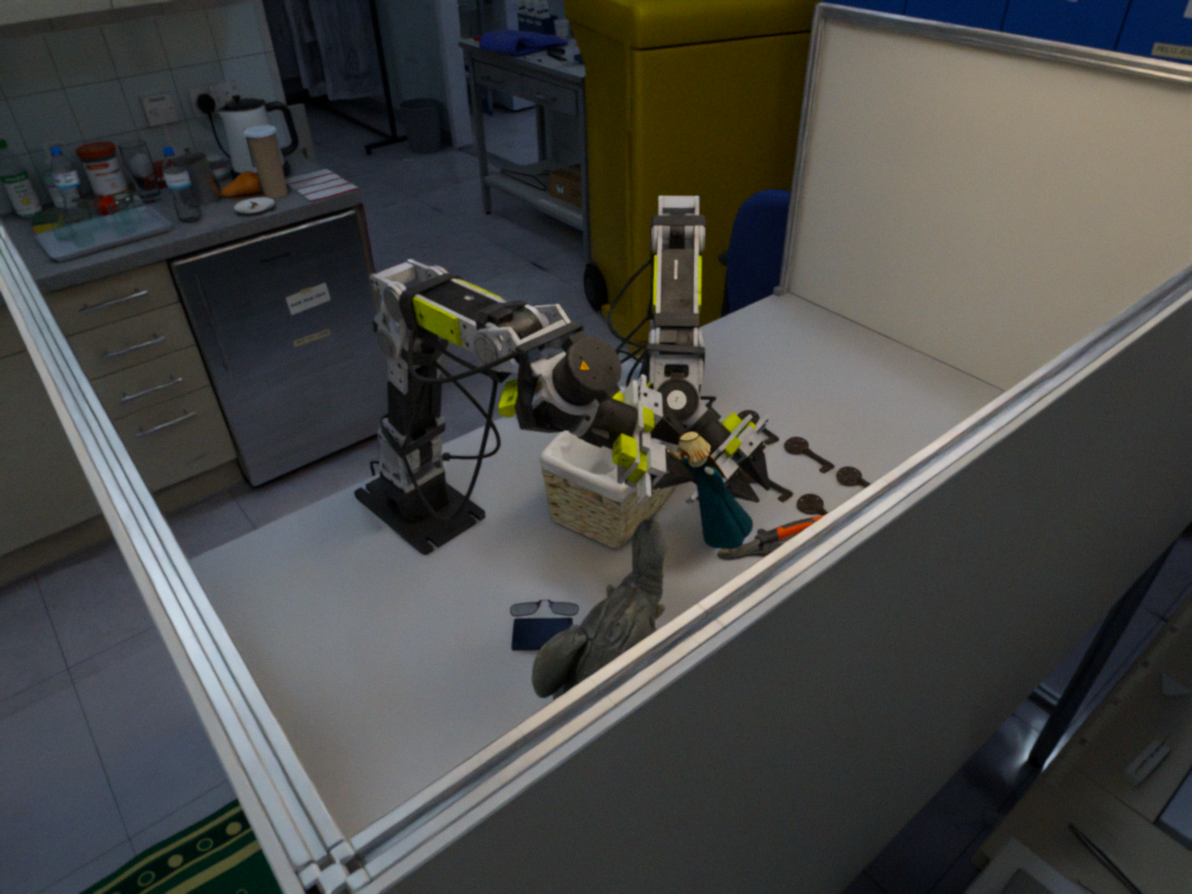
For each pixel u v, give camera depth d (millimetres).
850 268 1794
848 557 412
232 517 2631
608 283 3502
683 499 1380
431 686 1093
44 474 2270
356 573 1259
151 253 2143
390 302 1021
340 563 1277
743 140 2949
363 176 5127
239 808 1845
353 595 1224
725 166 2980
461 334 952
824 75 1649
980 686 811
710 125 2866
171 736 2000
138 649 2215
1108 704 1155
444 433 2968
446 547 1301
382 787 979
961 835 1770
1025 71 1347
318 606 1208
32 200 2300
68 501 2349
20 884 1719
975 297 1586
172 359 2351
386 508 1361
